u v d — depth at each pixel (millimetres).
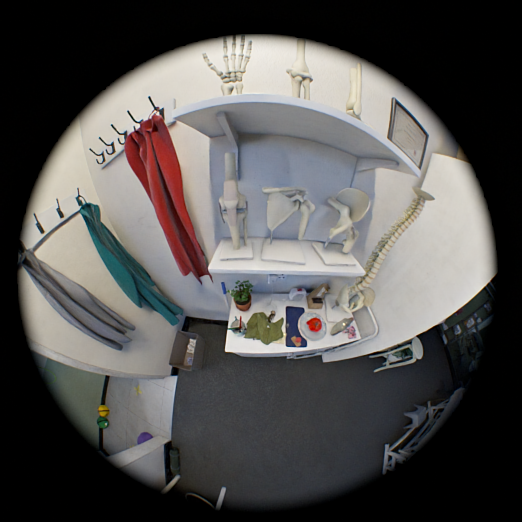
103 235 285
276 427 597
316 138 189
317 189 347
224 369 1057
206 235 509
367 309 626
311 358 1137
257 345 573
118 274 413
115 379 561
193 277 743
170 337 990
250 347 564
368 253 551
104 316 295
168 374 799
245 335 602
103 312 298
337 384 863
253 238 508
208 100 58
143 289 607
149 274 728
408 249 329
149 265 653
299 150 250
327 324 644
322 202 382
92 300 229
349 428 407
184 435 407
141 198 327
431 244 184
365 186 292
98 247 275
